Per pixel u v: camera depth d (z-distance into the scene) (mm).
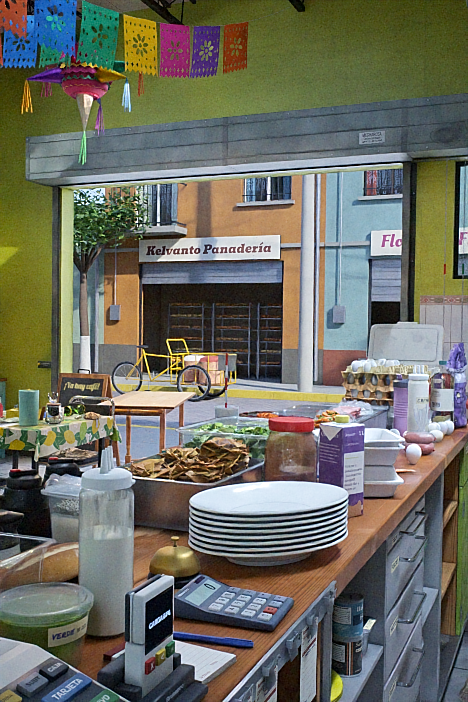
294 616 1075
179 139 6668
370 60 6417
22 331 7850
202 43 5484
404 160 6219
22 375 7862
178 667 840
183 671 831
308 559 1337
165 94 7162
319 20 6578
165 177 7074
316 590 1180
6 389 7944
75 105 7546
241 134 6444
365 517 1638
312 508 1272
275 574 1253
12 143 7848
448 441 2761
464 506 3126
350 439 1624
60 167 7149
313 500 1416
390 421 2978
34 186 7755
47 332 7732
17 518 1430
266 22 6764
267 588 1186
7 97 7860
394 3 6330
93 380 6971
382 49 6376
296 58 6665
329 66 6553
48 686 722
